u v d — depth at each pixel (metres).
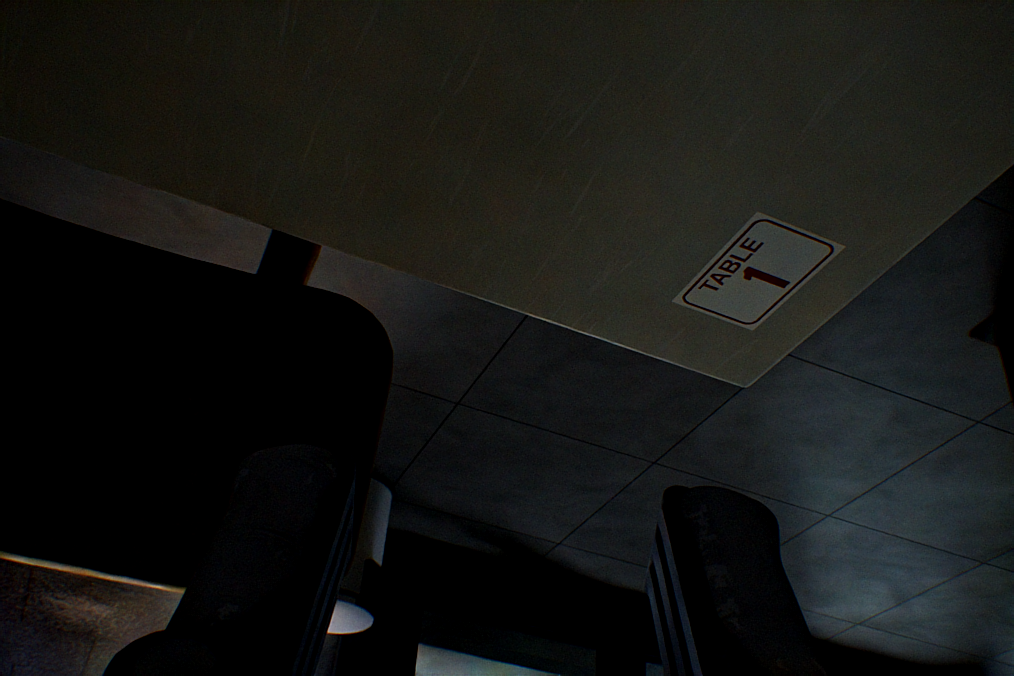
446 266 0.424
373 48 0.340
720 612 0.105
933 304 1.551
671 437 1.896
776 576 0.112
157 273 0.620
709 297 0.428
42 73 0.358
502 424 1.901
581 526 2.200
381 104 0.359
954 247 1.452
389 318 1.670
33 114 0.373
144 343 0.599
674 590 0.115
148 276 0.617
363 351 0.633
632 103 0.351
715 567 0.111
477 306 1.630
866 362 1.676
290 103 0.361
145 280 0.616
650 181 0.379
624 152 0.368
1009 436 1.818
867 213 0.384
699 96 0.346
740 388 1.758
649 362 1.717
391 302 1.637
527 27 0.329
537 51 0.336
